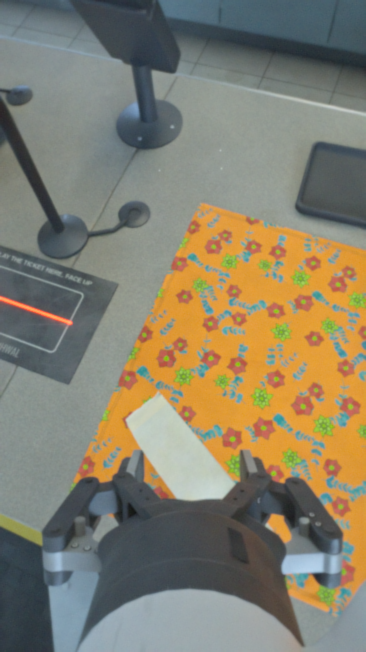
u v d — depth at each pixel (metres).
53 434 0.466
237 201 0.570
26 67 0.698
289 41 1.963
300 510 0.211
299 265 0.527
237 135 0.615
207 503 0.217
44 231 0.557
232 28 1.947
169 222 0.564
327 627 0.385
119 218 0.568
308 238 0.541
